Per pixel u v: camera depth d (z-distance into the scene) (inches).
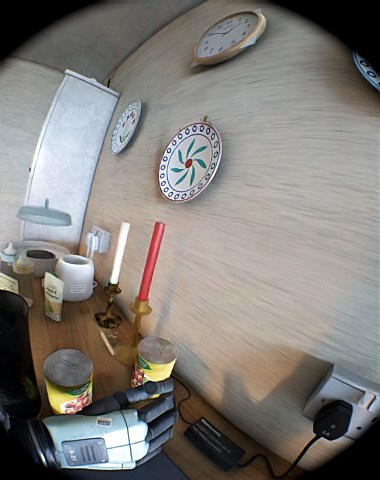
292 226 10.10
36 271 22.94
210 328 13.54
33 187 29.95
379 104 5.75
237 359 11.64
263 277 11.13
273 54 10.59
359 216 7.46
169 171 17.73
